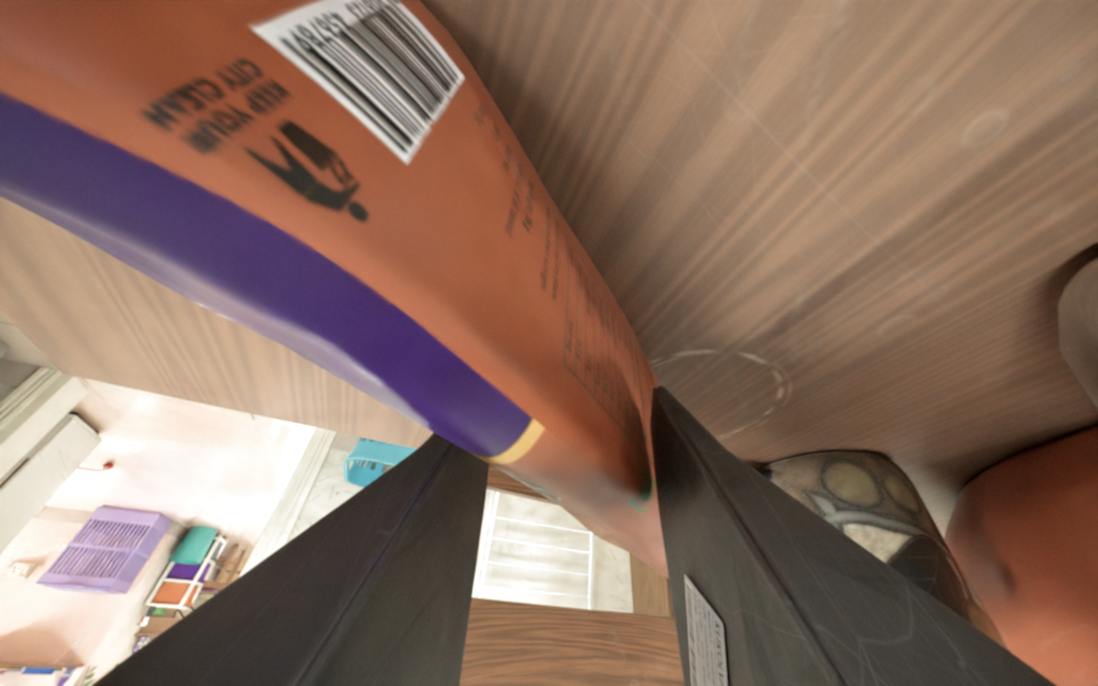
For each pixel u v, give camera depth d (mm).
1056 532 171
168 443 2053
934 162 93
